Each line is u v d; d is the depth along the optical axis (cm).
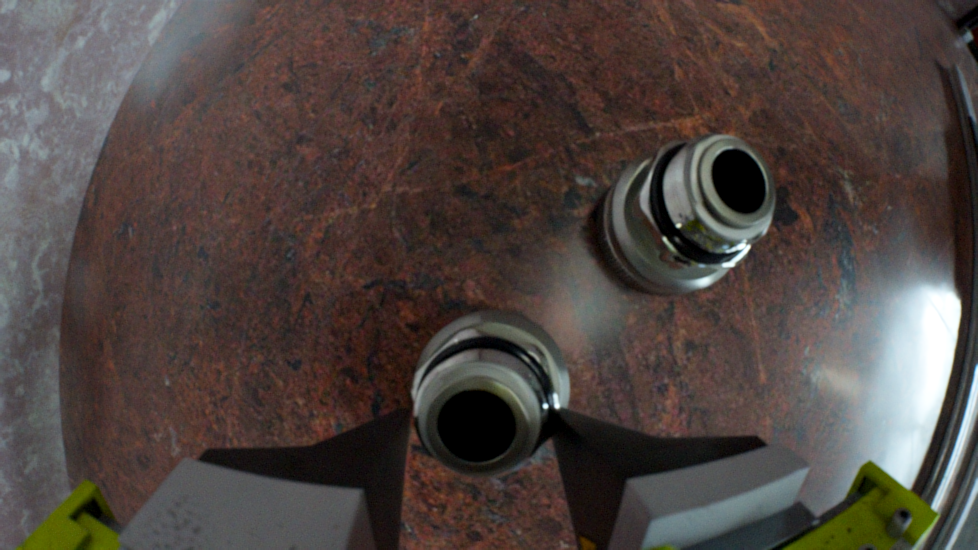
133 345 17.4
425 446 9.4
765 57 16.0
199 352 16.9
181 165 18.0
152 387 17.0
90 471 17.3
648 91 16.3
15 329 12.4
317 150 17.2
